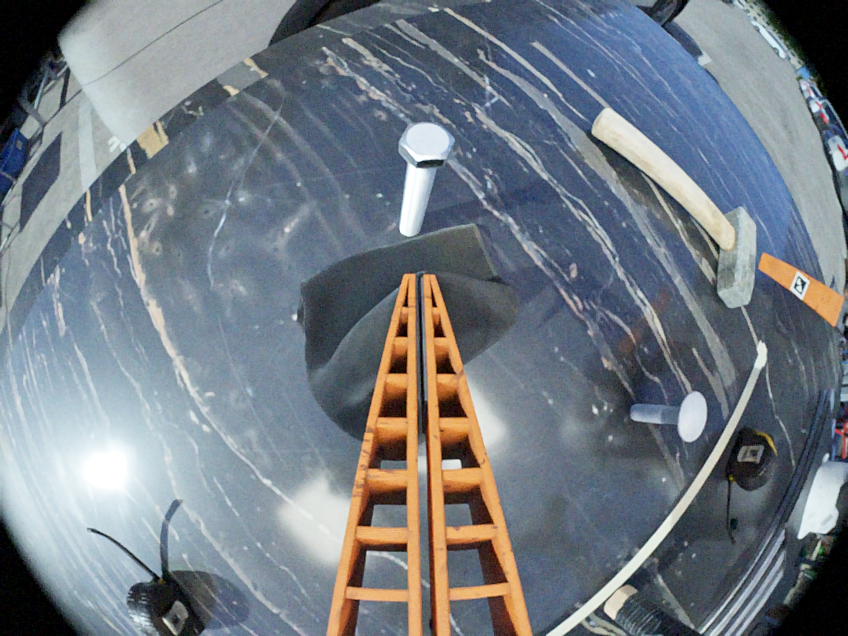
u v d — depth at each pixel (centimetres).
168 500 20.1
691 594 23.9
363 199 25.7
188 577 18.9
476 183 27.1
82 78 25.0
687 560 24.6
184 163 24.4
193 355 22.4
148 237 23.1
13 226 83.6
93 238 22.1
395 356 10.7
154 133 24.7
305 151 25.8
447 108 28.1
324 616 20.2
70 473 18.1
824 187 234.4
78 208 22.4
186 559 19.3
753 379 29.1
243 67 27.0
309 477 22.3
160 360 21.9
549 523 23.6
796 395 30.9
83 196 22.6
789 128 228.1
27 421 17.3
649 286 27.9
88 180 97.3
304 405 23.0
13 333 18.5
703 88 38.4
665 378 26.8
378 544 6.8
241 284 23.7
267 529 21.1
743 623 20.3
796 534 22.9
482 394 24.6
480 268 25.0
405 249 24.5
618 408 25.7
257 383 22.8
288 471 22.1
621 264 27.8
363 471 7.2
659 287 28.1
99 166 99.1
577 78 31.5
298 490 22.0
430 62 29.0
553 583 22.8
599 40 34.6
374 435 8.0
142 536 18.8
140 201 23.4
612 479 24.8
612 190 29.0
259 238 24.3
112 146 101.3
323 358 23.1
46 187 91.8
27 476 15.7
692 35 198.7
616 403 25.8
